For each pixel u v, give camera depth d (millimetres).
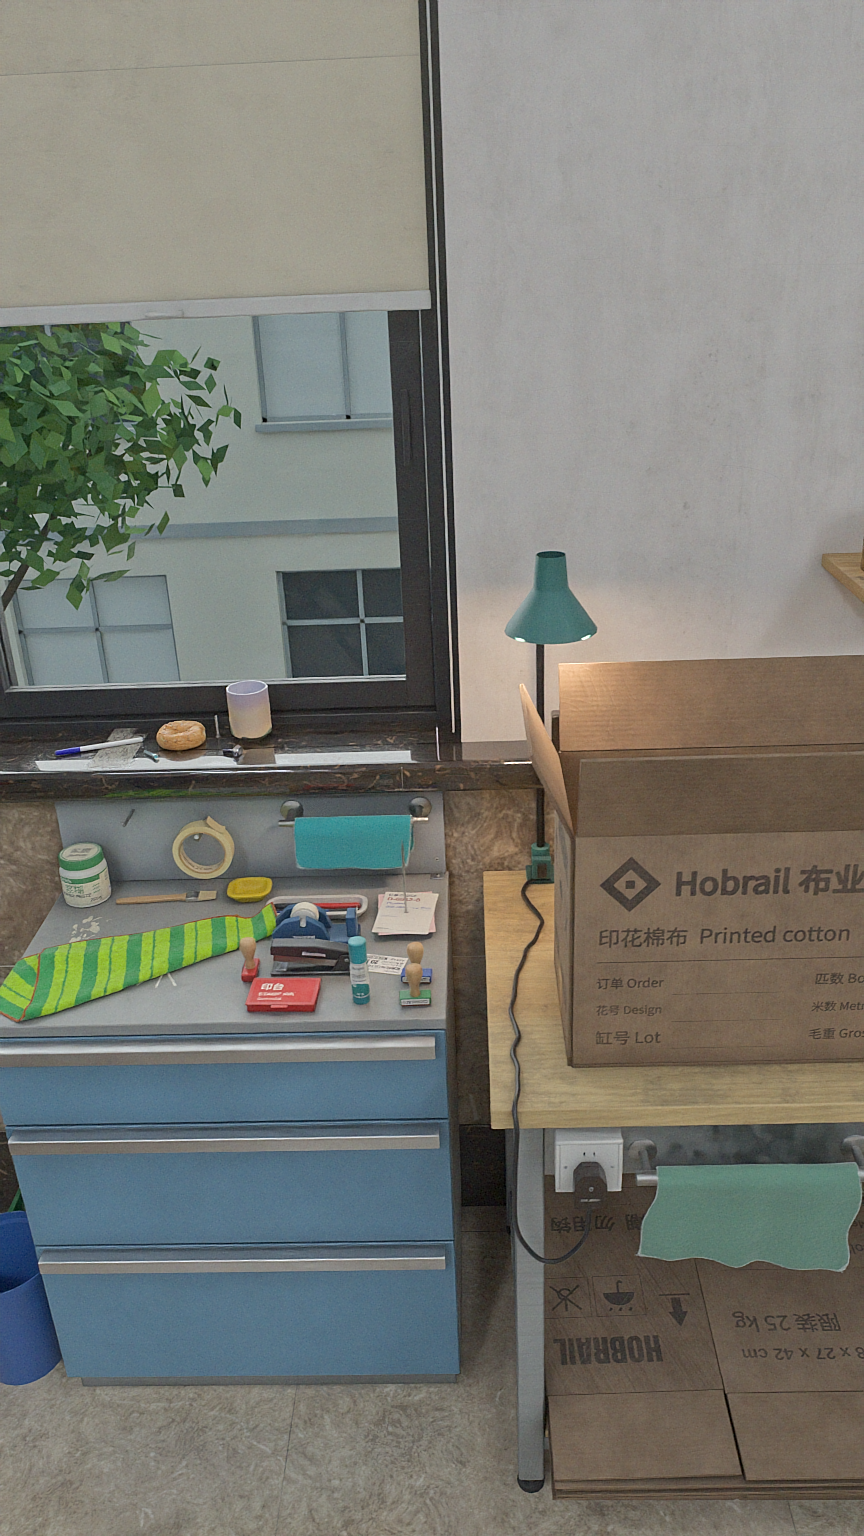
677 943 1456
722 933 1448
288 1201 1800
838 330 1692
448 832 2024
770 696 1611
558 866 1613
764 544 1825
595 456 1773
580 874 1417
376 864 1949
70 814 1995
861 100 1570
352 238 1681
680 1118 1472
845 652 1896
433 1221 1812
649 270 1663
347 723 2071
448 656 2021
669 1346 1824
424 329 1799
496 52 1554
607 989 1486
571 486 1792
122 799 1939
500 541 1830
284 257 1694
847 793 1344
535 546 1832
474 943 2118
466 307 1688
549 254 1656
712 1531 1761
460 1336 1971
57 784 1926
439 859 2020
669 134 1591
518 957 1784
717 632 1886
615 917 1441
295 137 1629
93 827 2005
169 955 1794
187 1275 1870
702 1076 1515
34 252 1696
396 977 1748
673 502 1800
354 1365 1951
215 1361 1953
